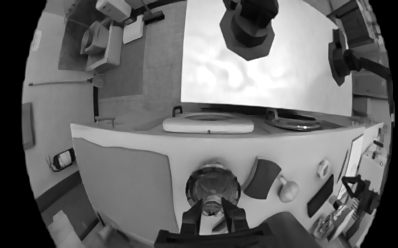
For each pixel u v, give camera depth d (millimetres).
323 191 238
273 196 267
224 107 1155
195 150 268
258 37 300
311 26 328
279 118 612
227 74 392
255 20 281
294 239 156
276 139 251
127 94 1227
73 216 310
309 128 473
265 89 386
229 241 89
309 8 313
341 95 341
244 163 262
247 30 294
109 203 332
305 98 373
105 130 291
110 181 310
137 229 330
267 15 236
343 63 253
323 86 355
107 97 1262
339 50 264
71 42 584
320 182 251
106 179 312
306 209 266
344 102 341
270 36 353
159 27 1113
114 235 382
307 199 261
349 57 209
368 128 193
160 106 1206
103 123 521
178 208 293
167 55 1142
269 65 375
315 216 267
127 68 1193
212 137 270
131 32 1068
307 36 339
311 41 339
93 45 758
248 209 277
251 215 279
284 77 374
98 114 1305
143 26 1122
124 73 1203
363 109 603
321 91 359
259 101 393
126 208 317
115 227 366
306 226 275
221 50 384
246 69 385
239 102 399
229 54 384
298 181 257
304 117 725
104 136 293
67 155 588
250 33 294
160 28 1113
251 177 251
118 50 1118
